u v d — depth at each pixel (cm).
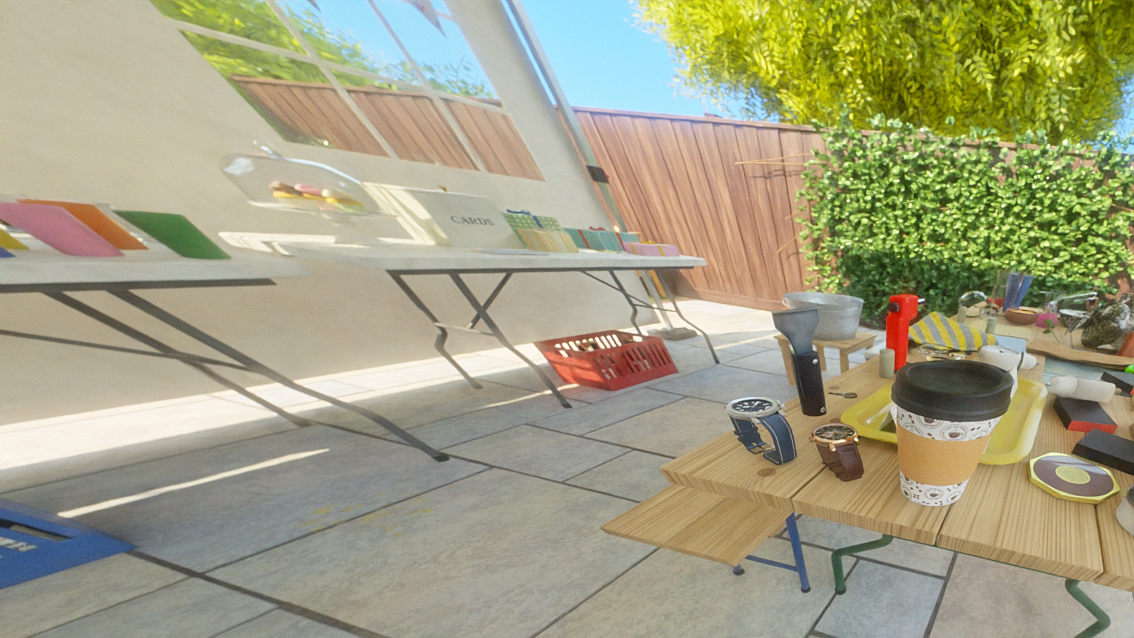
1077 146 228.9
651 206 335.3
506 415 149.9
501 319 184.0
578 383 180.9
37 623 68.4
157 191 105.8
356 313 144.0
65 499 92.3
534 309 194.3
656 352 193.9
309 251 101.4
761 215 316.7
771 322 344.8
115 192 101.3
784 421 30.8
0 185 91.0
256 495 100.0
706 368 221.9
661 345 197.0
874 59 441.5
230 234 105.3
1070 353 87.4
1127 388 65.9
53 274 64.3
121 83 97.7
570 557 93.8
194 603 74.3
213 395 140.0
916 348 77.9
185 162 107.8
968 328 78.7
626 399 174.2
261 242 103.5
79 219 72.3
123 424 119.4
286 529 91.8
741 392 196.0
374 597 79.4
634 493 117.4
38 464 101.1
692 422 161.8
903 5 378.4
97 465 103.1
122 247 76.6
